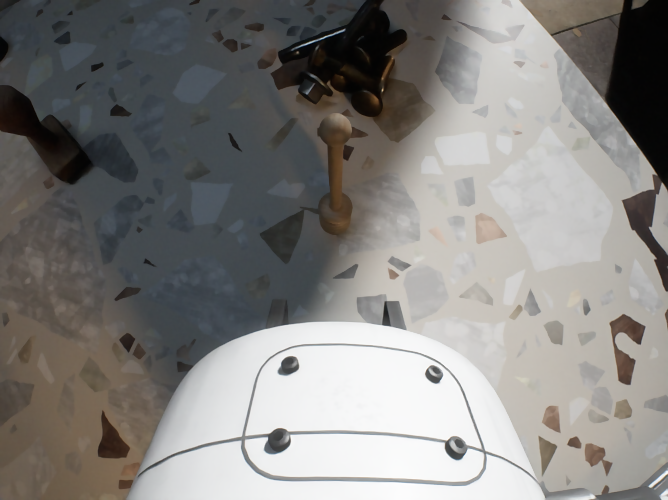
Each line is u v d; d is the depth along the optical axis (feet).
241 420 0.165
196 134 0.816
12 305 0.701
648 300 0.721
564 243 0.755
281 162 0.797
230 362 0.208
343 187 0.783
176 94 0.847
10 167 0.793
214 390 0.191
